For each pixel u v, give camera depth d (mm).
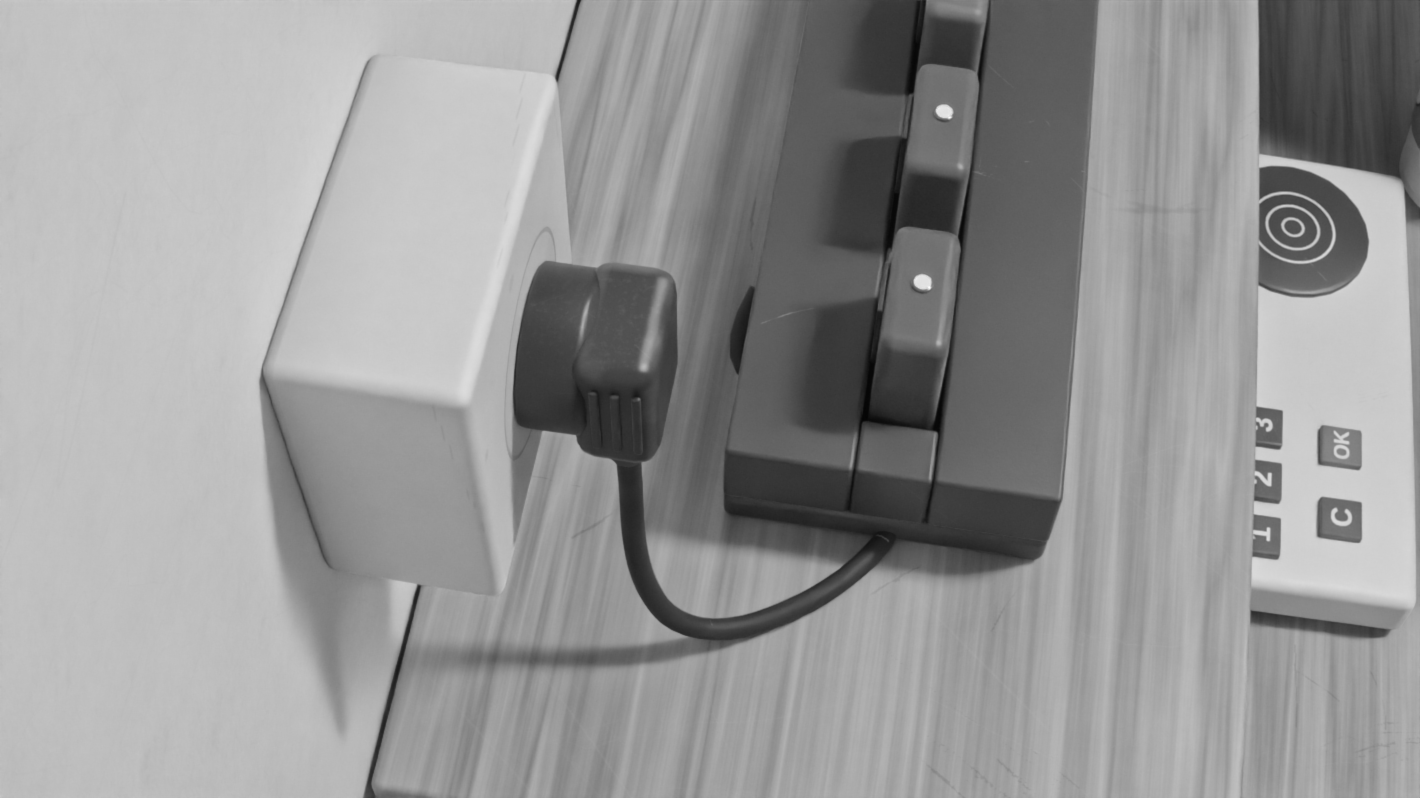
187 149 321
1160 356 588
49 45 260
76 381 288
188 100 318
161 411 327
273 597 410
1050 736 523
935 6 567
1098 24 658
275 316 384
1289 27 1130
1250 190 622
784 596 545
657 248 606
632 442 429
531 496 560
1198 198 620
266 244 372
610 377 410
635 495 478
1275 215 1010
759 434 530
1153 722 526
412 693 528
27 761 287
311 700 452
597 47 649
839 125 586
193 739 367
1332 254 997
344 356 379
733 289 598
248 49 343
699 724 524
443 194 400
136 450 318
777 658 535
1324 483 929
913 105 550
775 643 537
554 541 553
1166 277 603
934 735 523
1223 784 516
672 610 517
